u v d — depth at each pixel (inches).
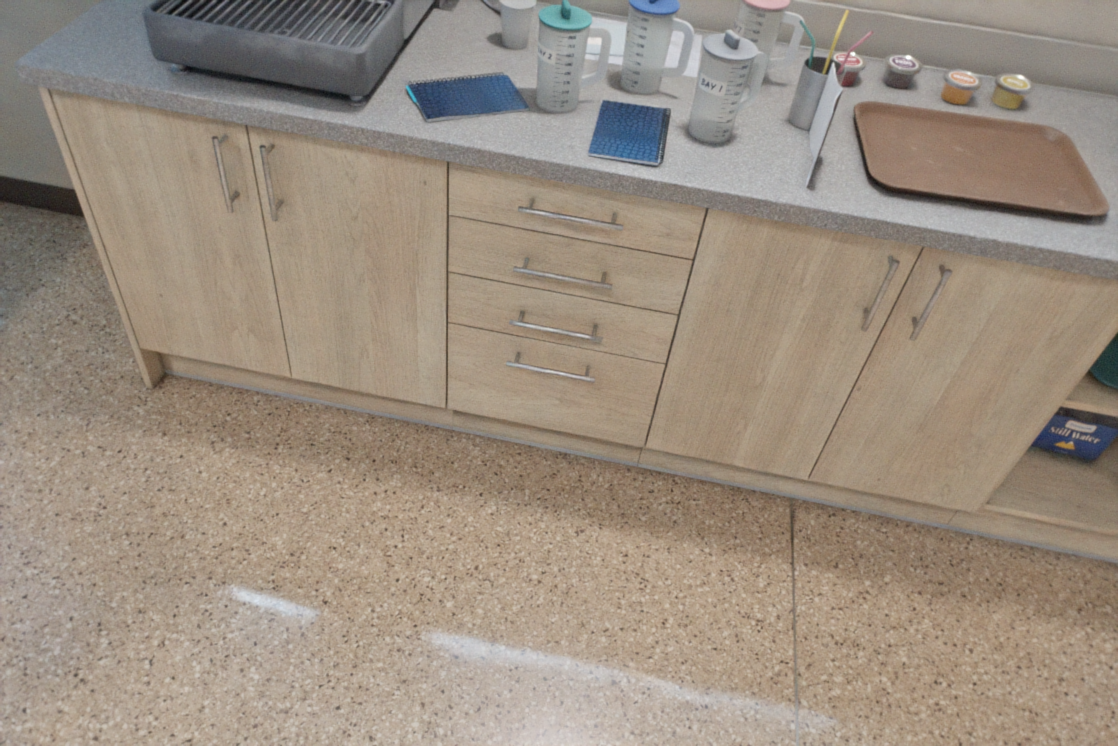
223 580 74.73
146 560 75.42
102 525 77.45
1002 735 71.47
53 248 103.02
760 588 79.07
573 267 68.33
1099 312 62.71
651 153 61.36
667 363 73.85
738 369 72.74
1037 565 83.79
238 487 81.59
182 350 83.95
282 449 85.20
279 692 68.40
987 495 77.97
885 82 73.24
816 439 76.90
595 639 74.01
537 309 72.09
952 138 67.45
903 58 73.07
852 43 76.12
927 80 74.62
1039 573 83.16
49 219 106.72
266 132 64.68
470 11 76.06
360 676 69.88
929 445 74.93
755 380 73.27
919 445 75.15
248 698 67.86
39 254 102.04
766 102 69.20
